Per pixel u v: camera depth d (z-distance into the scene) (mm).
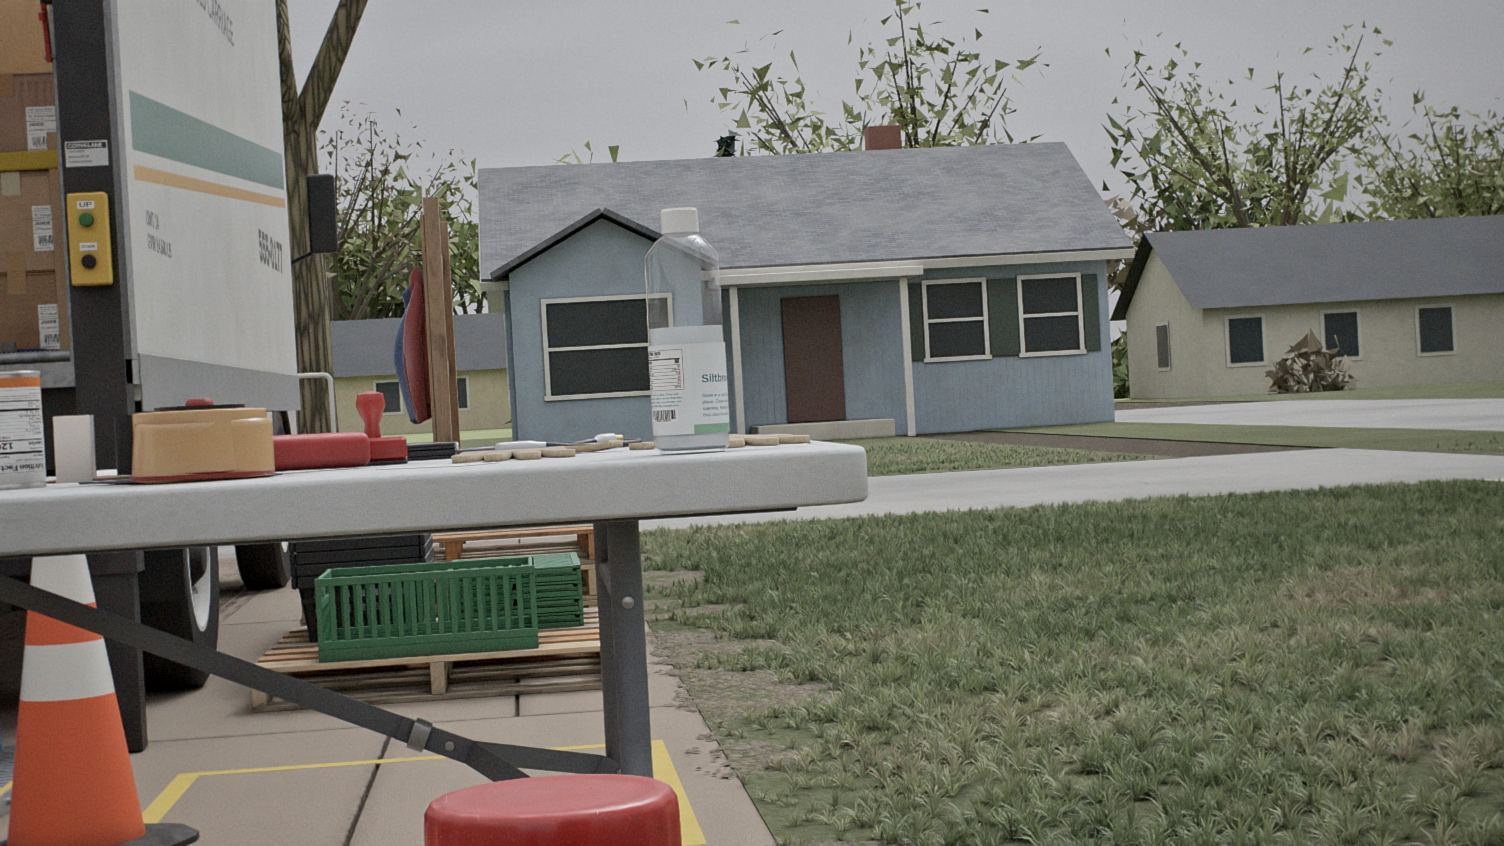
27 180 6145
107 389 5665
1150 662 6086
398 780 5034
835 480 1855
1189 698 5446
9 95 6136
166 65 6666
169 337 6422
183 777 5247
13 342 5993
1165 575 8663
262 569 10860
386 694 6466
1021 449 25778
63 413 5724
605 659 2417
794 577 9371
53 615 2166
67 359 5955
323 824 4540
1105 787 4321
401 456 2163
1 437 2023
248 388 8170
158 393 6130
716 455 1850
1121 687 5624
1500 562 8530
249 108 8777
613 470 1837
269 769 5295
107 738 4303
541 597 7017
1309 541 9685
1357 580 8058
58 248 6148
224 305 7678
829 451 1856
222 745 5740
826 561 10074
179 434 1906
